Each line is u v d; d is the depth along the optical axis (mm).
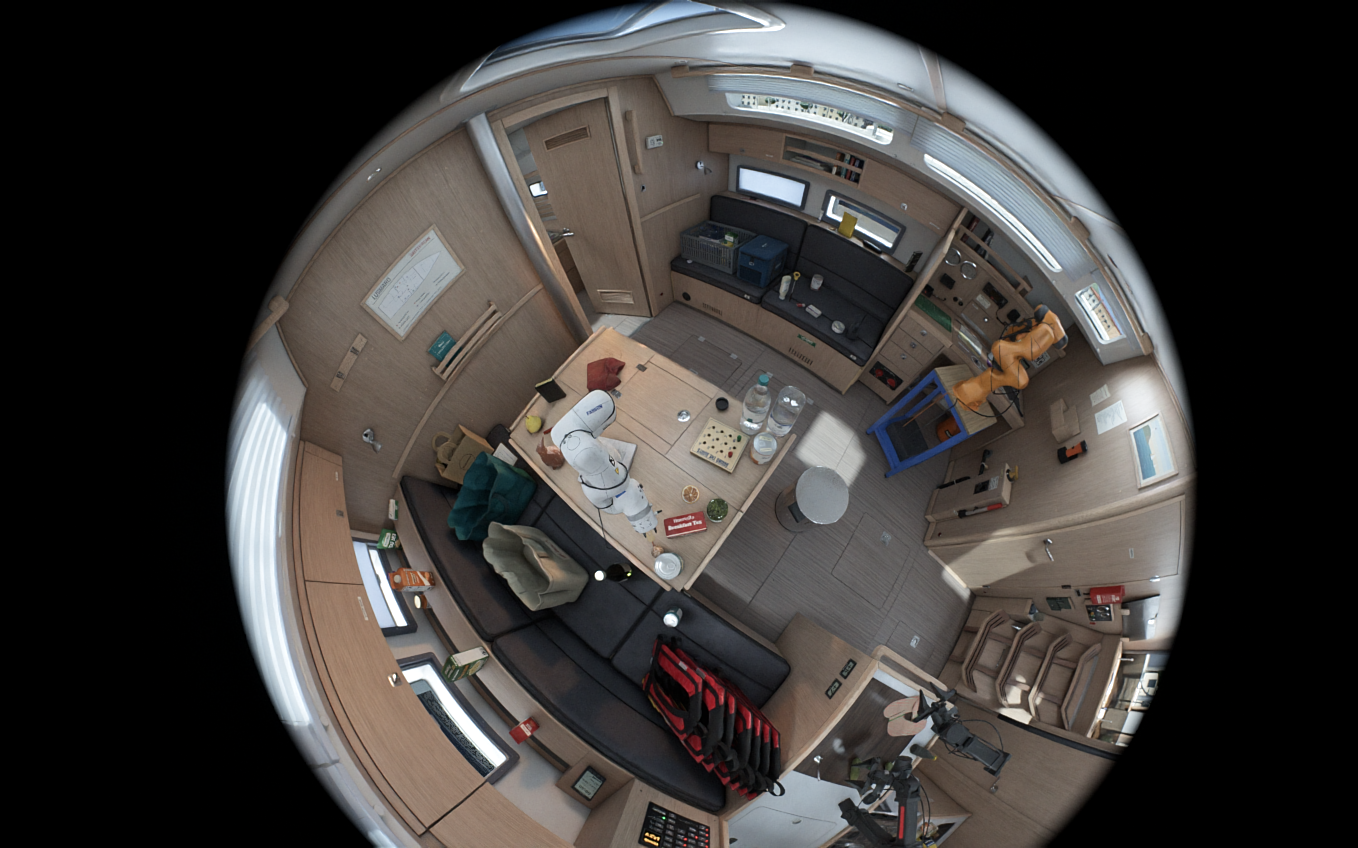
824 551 1658
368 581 547
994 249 646
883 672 682
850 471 1777
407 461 881
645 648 1110
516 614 943
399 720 187
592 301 1973
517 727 566
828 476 1307
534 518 1254
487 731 593
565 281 1166
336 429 385
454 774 198
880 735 615
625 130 552
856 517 1706
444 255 490
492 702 735
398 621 659
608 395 604
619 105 371
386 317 418
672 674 923
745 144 836
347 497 534
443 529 924
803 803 552
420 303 539
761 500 1733
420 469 990
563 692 755
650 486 1014
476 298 791
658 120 574
